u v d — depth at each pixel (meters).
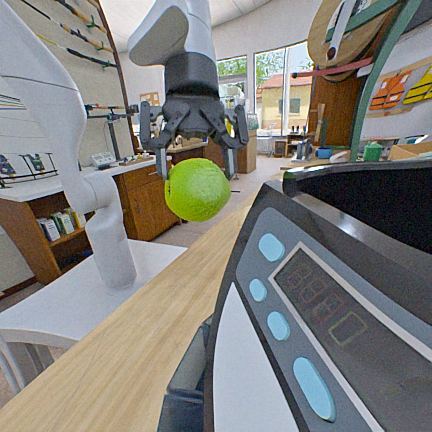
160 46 0.264
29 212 1.228
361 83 1.668
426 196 0.173
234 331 0.121
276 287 0.111
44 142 1.596
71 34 1.680
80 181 0.479
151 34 0.251
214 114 0.290
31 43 0.405
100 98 1.911
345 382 0.071
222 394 0.107
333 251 0.096
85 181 0.496
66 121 0.437
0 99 1.449
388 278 0.074
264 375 0.094
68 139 0.447
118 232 0.576
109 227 0.552
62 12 1.707
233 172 0.292
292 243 0.117
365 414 0.067
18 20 0.402
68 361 0.279
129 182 1.784
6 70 0.407
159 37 0.254
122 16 5.392
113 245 0.572
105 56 1.907
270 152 6.408
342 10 0.917
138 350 0.281
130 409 0.231
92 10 1.848
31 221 1.256
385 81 4.630
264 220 0.147
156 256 0.758
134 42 0.262
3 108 1.454
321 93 1.804
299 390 0.080
